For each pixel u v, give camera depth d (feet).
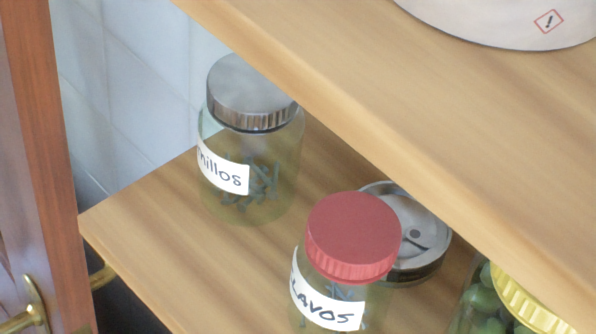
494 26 1.011
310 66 0.993
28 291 2.900
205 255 2.060
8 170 2.406
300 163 2.267
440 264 2.074
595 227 0.876
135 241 2.069
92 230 2.078
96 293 4.832
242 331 1.938
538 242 0.858
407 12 1.070
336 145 2.317
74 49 3.423
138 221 2.107
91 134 3.721
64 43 3.470
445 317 2.003
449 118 0.958
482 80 1.002
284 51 1.011
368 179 2.251
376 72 0.995
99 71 3.342
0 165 2.468
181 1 1.124
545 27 1.010
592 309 0.835
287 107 1.880
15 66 1.947
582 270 0.840
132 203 2.140
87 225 2.086
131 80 3.171
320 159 2.281
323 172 2.254
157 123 3.181
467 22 1.019
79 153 3.943
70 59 3.501
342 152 2.303
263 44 1.035
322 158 2.284
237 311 1.970
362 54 1.012
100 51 3.248
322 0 1.070
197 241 2.084
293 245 2.100
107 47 3.188
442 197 0.927
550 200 0.894
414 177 0.946
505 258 0.898
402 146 0.936
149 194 2.162
